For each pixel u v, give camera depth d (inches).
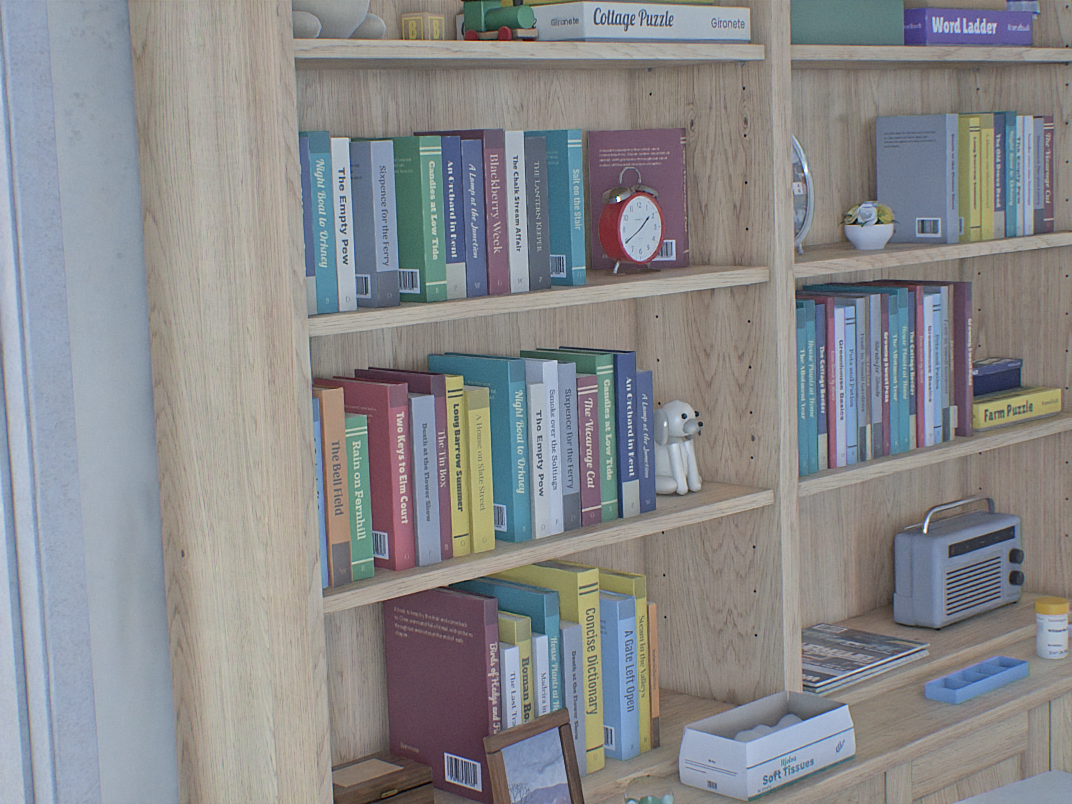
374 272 86.50
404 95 98.04
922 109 129.89
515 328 104.67
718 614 109.63
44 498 86.69
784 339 104.58
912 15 114.37
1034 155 124.13
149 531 91.19
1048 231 126.27
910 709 110.07
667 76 107.57
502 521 94.45
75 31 86.63
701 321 107.92
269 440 83.47
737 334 106.16
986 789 110.95
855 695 111.50
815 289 118.98
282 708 85.16
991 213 120.85
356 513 86.74
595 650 98.40
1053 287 129.25
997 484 134.21
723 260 106.25
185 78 84.74
